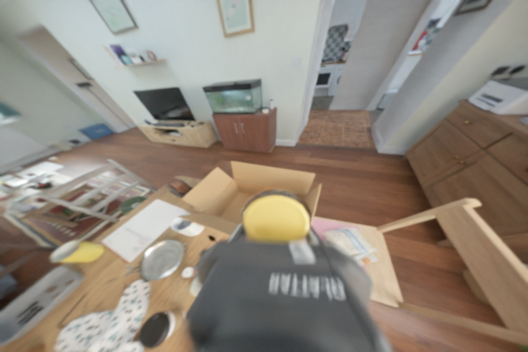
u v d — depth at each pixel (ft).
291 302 0.215
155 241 1.817
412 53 9.841
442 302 2.612
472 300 2.588
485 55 3.314
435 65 4.328
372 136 7.243
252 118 5.596
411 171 5.134
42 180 5.087
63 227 5.011
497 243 1.148
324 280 0.251
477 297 2.609
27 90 9.067
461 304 2.567
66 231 4.860
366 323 0.183
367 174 5.272
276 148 7.443
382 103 9.464
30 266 4.069
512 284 1.022
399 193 4.490
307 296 0.223
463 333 2.324
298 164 6.203
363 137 7.270
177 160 7.691
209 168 6.760
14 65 8.477
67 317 1.331
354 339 0.167
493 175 2.642
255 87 4.915
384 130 6.290
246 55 4.818
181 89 6.785
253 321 0.177
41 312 1.299
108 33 5.697
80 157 9.485
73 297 1.449
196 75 5.969
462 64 3.526
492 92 3.137
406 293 2.757
